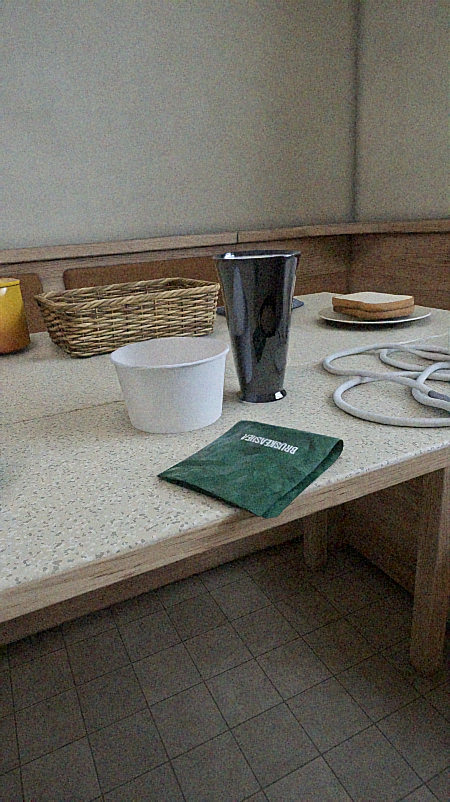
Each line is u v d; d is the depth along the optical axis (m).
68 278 1.400
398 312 0.837
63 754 0.959
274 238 1.649
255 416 0.496
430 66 1.457
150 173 1.506
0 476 0.407
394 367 0.620
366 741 0.946
